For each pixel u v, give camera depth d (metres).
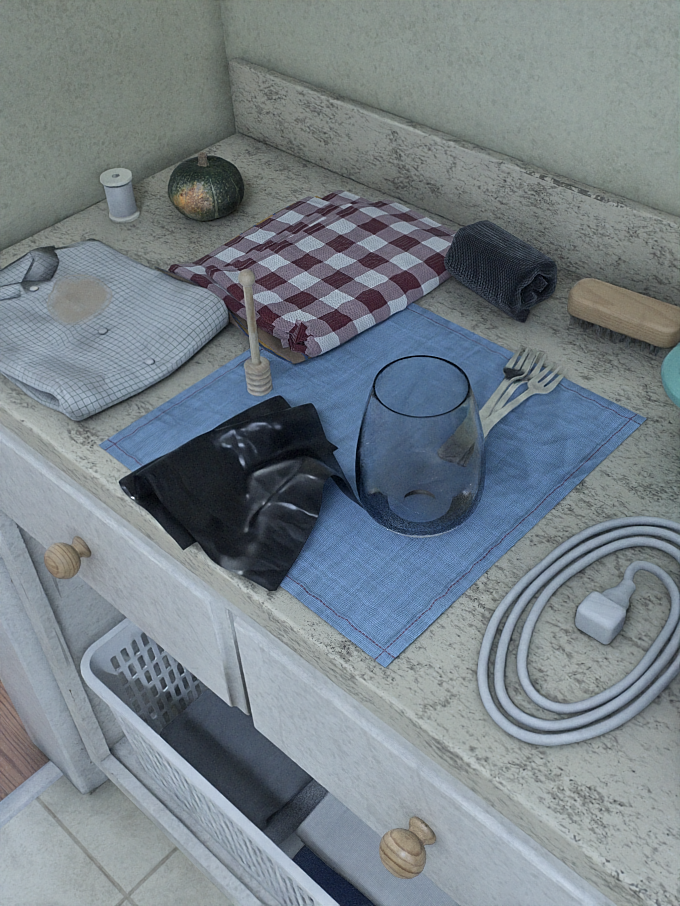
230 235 0.949
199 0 1.015
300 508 0.658
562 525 0.666
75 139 0.980
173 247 0.938
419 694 0.577
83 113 0.973
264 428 0.707
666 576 0.620
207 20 1.033
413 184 0.956
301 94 0.997
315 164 1.043
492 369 0.786
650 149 0.780
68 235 0.962
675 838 0.511
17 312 0.855
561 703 0.563
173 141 1.072
